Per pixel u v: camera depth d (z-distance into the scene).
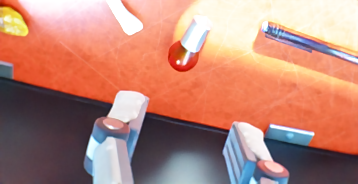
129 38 0.331
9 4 0.322
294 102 0.354
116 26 0.326
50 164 0.300
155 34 0.327
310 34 0.319
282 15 0.313
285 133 0.368
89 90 0.360
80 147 0.319
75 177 0.297
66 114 0.342
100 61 0.344
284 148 0.368
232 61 0.336
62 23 0.327
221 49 0.331
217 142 0.357
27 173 0.289
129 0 0.314
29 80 0.359
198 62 0.338
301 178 0.344
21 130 0.317
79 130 0.332
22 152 0.302
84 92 0.362
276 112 0.360
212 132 0.365
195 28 0.304
